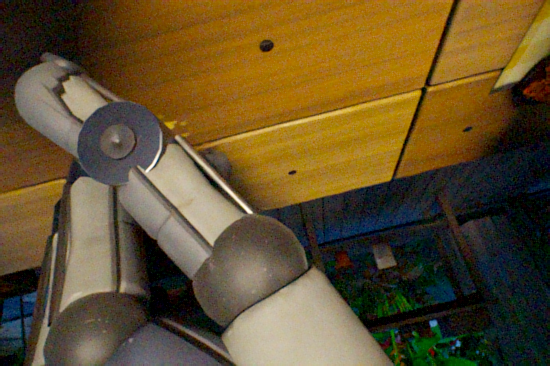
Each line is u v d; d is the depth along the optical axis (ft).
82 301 0.202
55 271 0.230
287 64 0.608
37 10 0.443
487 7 0.588
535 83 0.769
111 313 0.200
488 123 0.939
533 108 0.918
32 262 1.126
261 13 0.511
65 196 0.283
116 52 0.519
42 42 0.481
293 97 0.686
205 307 0.218
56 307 0.211
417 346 19.012
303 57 0.601
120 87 0.577
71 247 0.248
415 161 1.051
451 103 0.818
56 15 0.453
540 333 9.053
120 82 0.568
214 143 0.770
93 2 0.448
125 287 0.217
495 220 10.391
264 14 0.513
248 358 0.189
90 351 0.185
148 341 0.189
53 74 0.248
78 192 0.278
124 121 0.232
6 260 1.073
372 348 0.206
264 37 0.549
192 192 0.231
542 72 0.748
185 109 0.654
